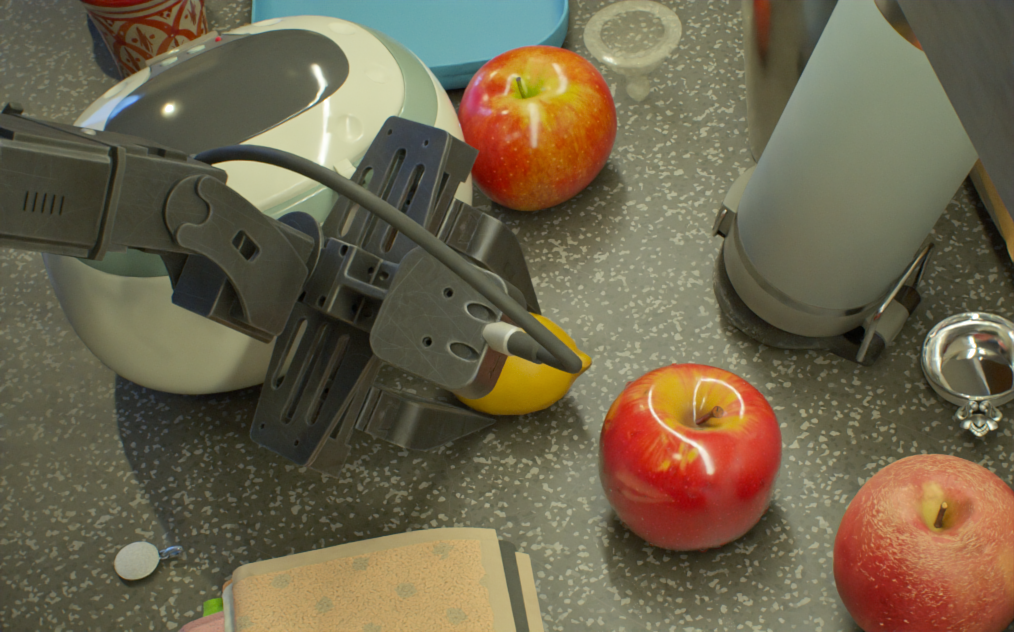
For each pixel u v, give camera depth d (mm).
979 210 1017
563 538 917
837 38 815
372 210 743
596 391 970
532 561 911
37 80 1165
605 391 969
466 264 743
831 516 908
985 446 923
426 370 791
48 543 949
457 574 880
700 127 1078
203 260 834
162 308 913
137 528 948
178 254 850
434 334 793
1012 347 950
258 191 907
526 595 889
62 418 997
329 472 877
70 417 997
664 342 985
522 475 942
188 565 931
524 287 936
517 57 1031
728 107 1085
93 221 738
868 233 874
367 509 940
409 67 962
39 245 728
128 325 922
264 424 884
